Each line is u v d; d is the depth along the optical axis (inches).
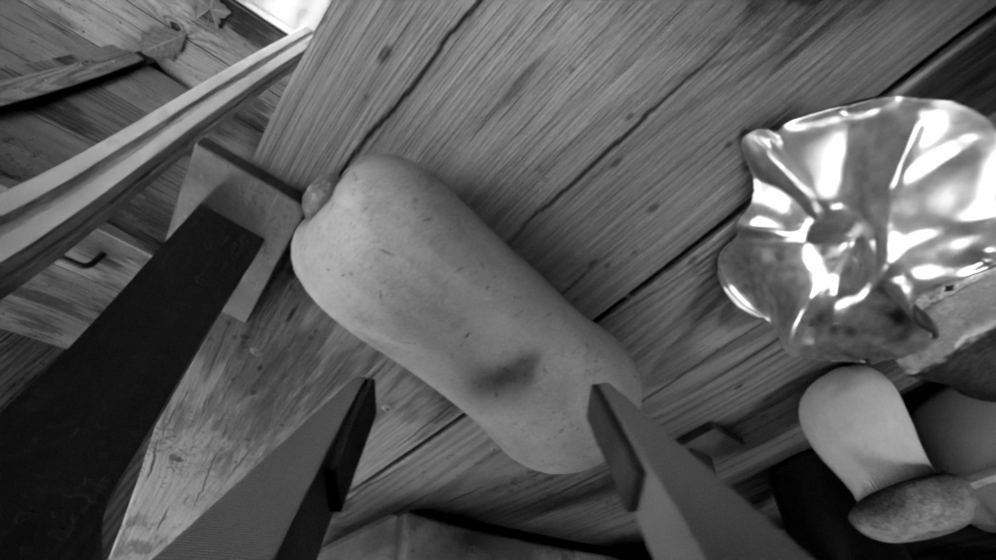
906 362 5.52
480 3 4.01
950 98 4.61
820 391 8.01
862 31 4.13
